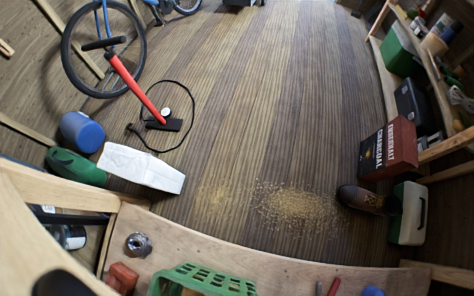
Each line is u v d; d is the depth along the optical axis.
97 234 0.630
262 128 0.957
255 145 0.922
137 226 0.547
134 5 1.095
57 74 0.738
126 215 0.559
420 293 0.394
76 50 0.798
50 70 0.671
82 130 0.747
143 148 0.918
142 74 1.129
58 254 0.105
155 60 1.180
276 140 0.932
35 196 0.223
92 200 0.424
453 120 0.430
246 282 0.463
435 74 0.515
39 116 0.686
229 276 0.479
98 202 0.452
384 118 0.993
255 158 0.896
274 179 0.858
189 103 1.020
